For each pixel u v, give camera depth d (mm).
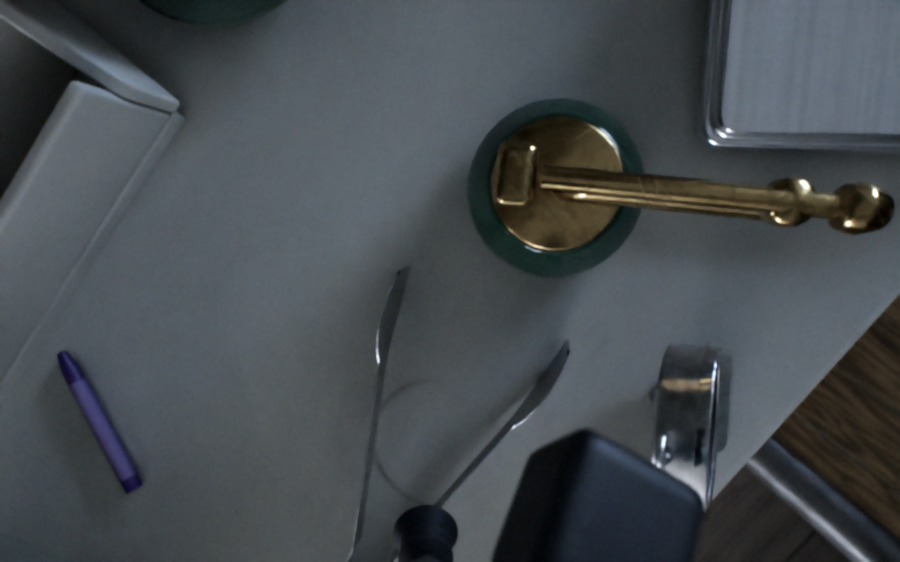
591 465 85
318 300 296
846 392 855
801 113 233
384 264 289
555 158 210
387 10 276
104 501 329
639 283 270
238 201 298
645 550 81
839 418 860
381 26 277
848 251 255
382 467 300
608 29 261
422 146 280
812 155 253
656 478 86
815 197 173
